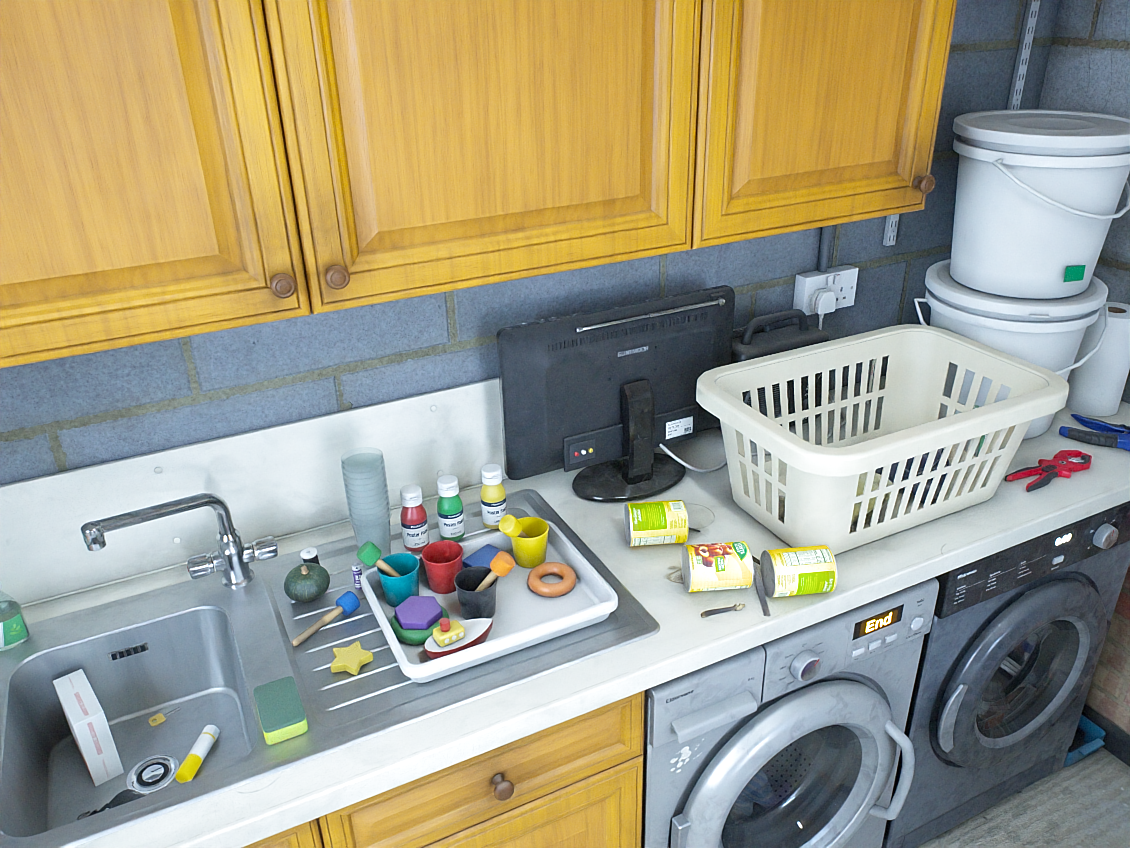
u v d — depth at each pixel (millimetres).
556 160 1250
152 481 1485
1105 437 1854
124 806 1107
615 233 1337
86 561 1489
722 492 1739
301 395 1555
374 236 1180
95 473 1438
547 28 1170
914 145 1532
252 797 1117
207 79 1026
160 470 1482
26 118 957
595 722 1341
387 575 1464
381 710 1250
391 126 1130
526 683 1285
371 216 1168
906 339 1827
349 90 1096
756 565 1525
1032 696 2031
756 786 1762
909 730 1816
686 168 1346
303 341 1518
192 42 1003
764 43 1324
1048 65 2038
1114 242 1991
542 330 1580
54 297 1044
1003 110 1867
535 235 1283
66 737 1421
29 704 1358
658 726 1388
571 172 1267
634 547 1581
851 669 1582
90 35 953
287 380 1533
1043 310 1720
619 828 1464
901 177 1555
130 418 1440
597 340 1625
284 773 1150
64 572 1480
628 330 1650
